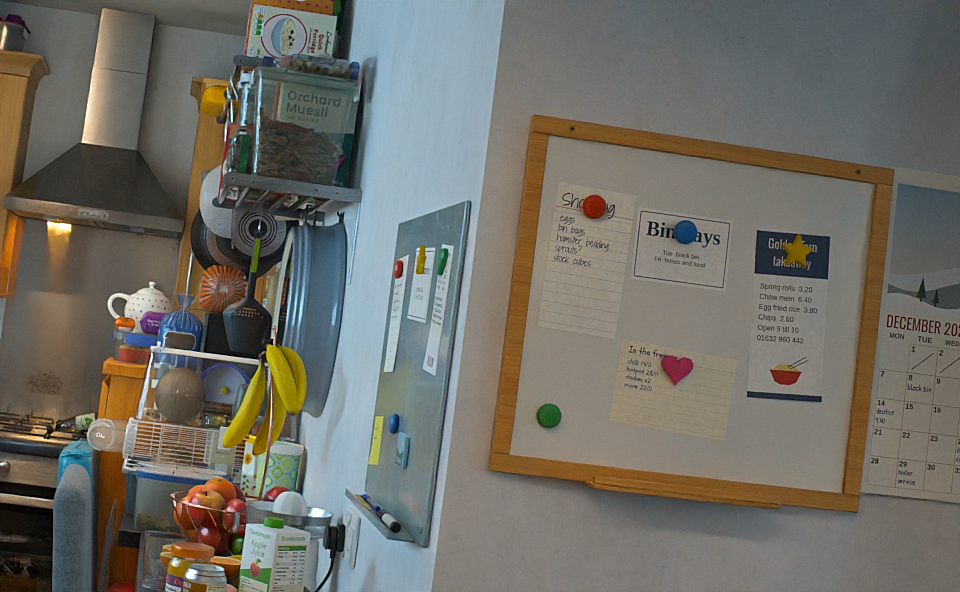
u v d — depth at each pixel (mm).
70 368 5268
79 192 4884
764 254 1816
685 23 1835
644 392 1789
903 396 1829
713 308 1805
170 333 3852
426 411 1910
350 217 3112
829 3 1857
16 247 5276
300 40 3571
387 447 2177
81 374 5271
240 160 3102
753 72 1840
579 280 1789
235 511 2587
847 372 1818
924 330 1838
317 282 3037
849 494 1803
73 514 2926
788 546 1807
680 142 1807
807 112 1844
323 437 3046
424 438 1897
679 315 1800
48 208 4806
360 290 2788
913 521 1826
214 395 3747
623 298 1794
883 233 1827
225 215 3910
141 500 3447
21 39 5328
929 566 1824
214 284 3971
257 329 3609
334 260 3067
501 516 1772
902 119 1857
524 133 1805
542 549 1775
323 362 3029
